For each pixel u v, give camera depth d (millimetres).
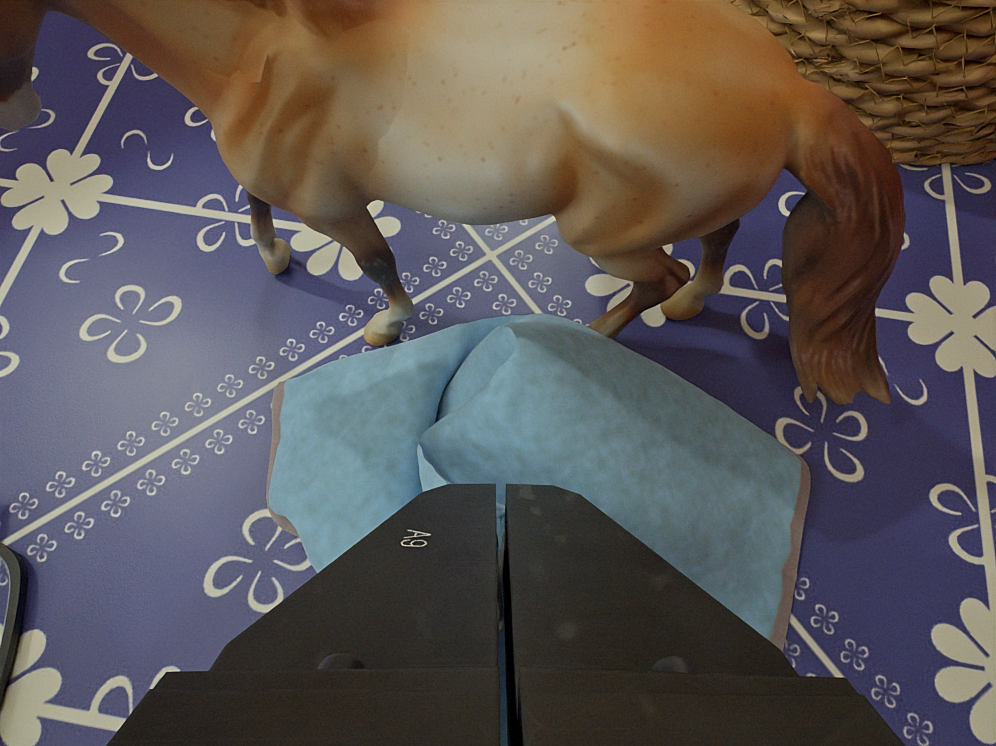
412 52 131
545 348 178
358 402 209
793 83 133
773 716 64
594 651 84
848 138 137
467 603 95
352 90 133
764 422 228
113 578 207
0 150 273
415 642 86
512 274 251
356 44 129
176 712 63
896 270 252
